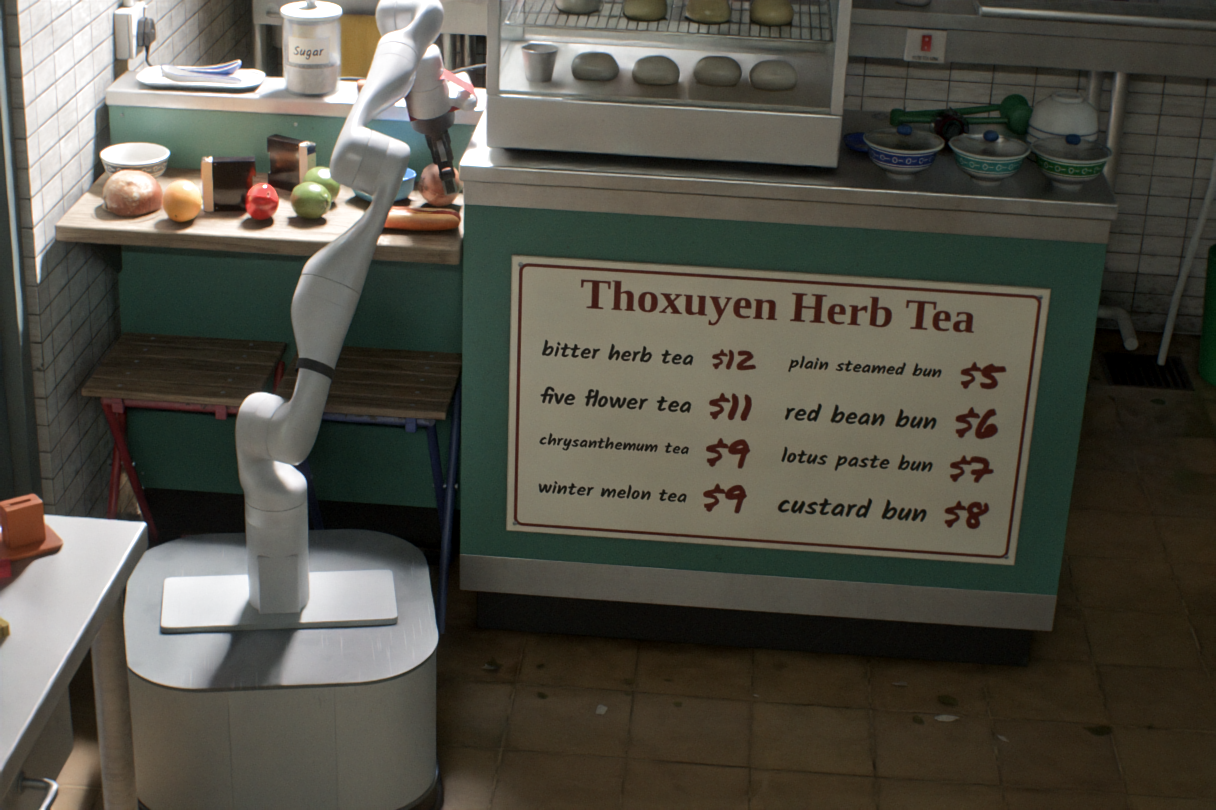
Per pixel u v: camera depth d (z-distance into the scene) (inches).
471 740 132.84
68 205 137.43
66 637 77.97
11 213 128.75
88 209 135.57
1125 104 176.30
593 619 144.51
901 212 128.99
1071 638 147.07
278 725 117.36
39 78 129.80
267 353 144.89
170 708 116.51
